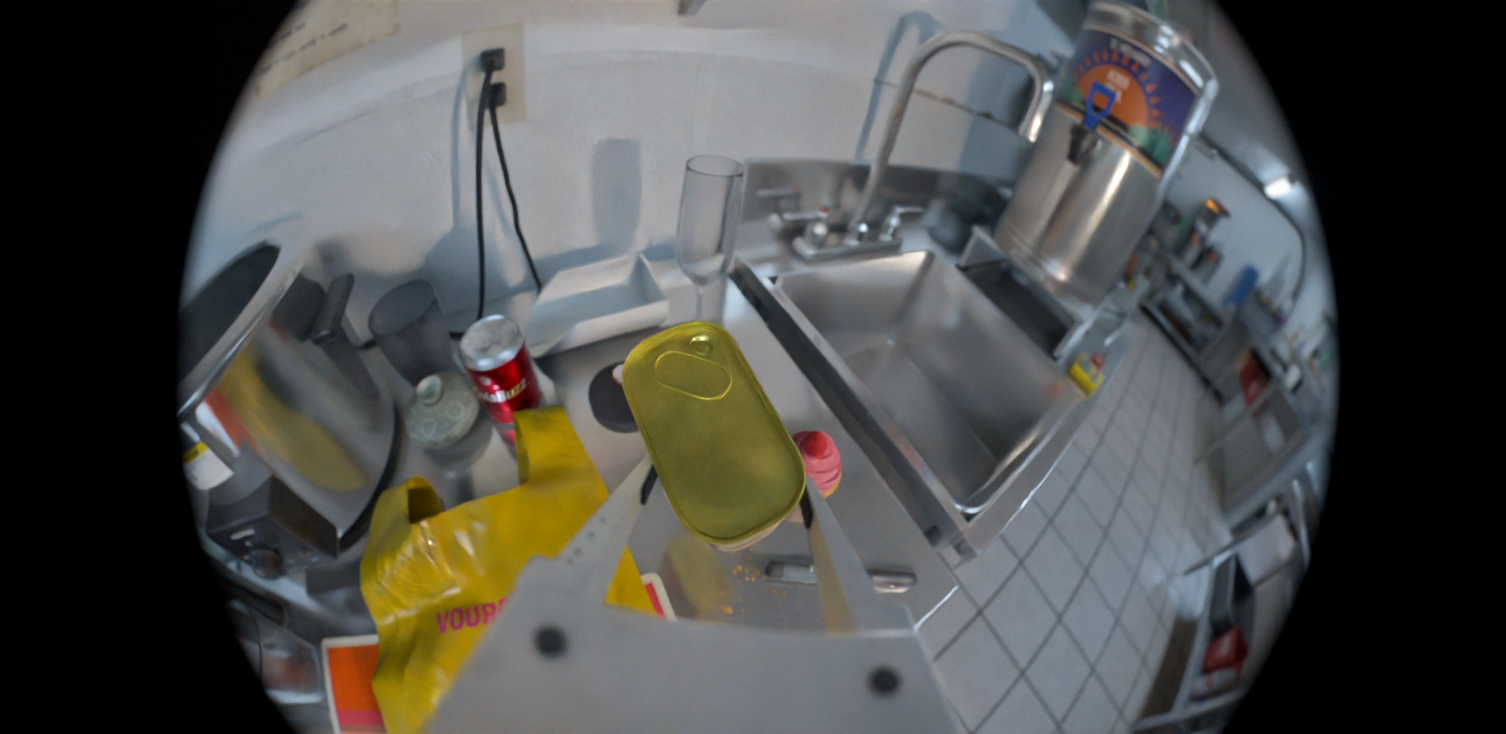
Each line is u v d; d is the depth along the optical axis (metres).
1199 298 2.978
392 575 0.199
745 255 0.625
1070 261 0.525
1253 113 0.903
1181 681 0.792
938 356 0.851
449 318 0.428
